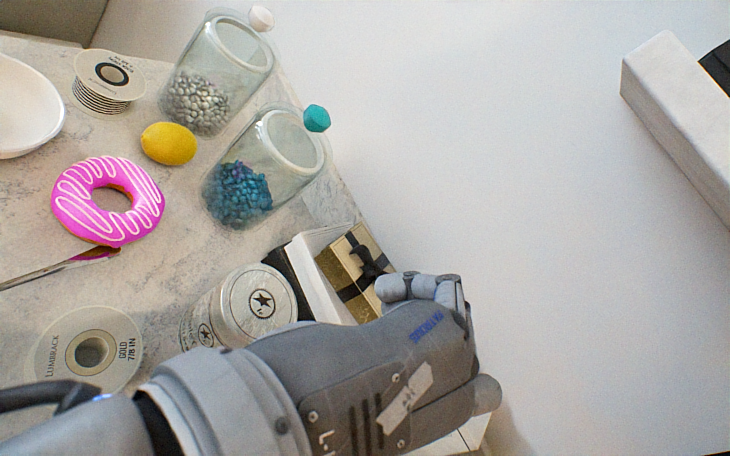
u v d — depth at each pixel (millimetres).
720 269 372
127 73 481
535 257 467
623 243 415
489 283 502
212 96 580
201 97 558
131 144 478
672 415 403
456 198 518
